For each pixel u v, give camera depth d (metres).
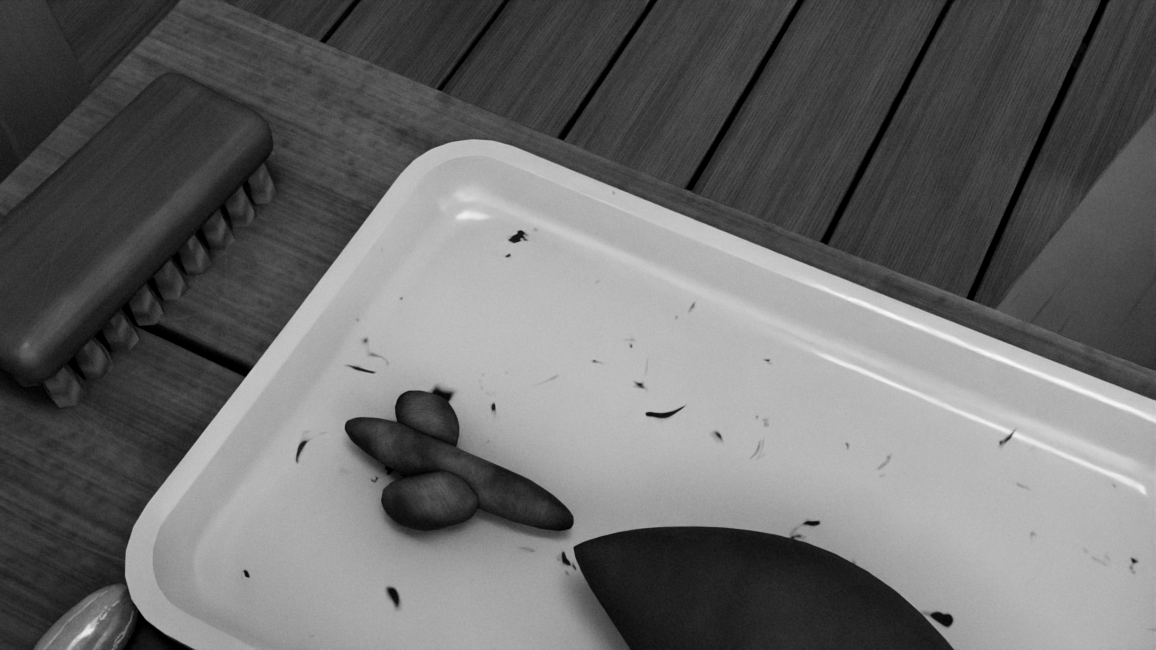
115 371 0.461
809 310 0.459
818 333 0.461
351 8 1.433
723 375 0.457
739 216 0.497
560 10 1.420
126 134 0.464
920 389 0.452
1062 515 0.428
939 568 0.418
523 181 0.485
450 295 0.475
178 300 0.477
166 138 0.463
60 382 0.442
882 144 1.317
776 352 0.462
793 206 1.276
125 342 0.462
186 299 0.477
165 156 0.459
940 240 1.253
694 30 1.404
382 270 0.470
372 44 1.394
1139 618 0.410
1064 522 0.427
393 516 0.412
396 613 0.411
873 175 1.296
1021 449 0.441
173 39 0.546
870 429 0.445
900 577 0.417
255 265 0.485
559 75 1.370
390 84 0.533
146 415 0.451
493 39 1.398
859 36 1.396
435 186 0.485
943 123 1.331
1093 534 0.425
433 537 0.424
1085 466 0.437
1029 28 1.399
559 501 0.412
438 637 0.407
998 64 1.373
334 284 0.454
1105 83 1.356
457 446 0.442
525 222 0.491
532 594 0.414
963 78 1.363
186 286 0.478
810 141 1.320
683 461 0.439
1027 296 0.647
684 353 0.461
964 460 0.439
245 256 0.487
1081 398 0.431
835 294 0.451
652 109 1.344
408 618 0.410
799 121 1.334
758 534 0.374
